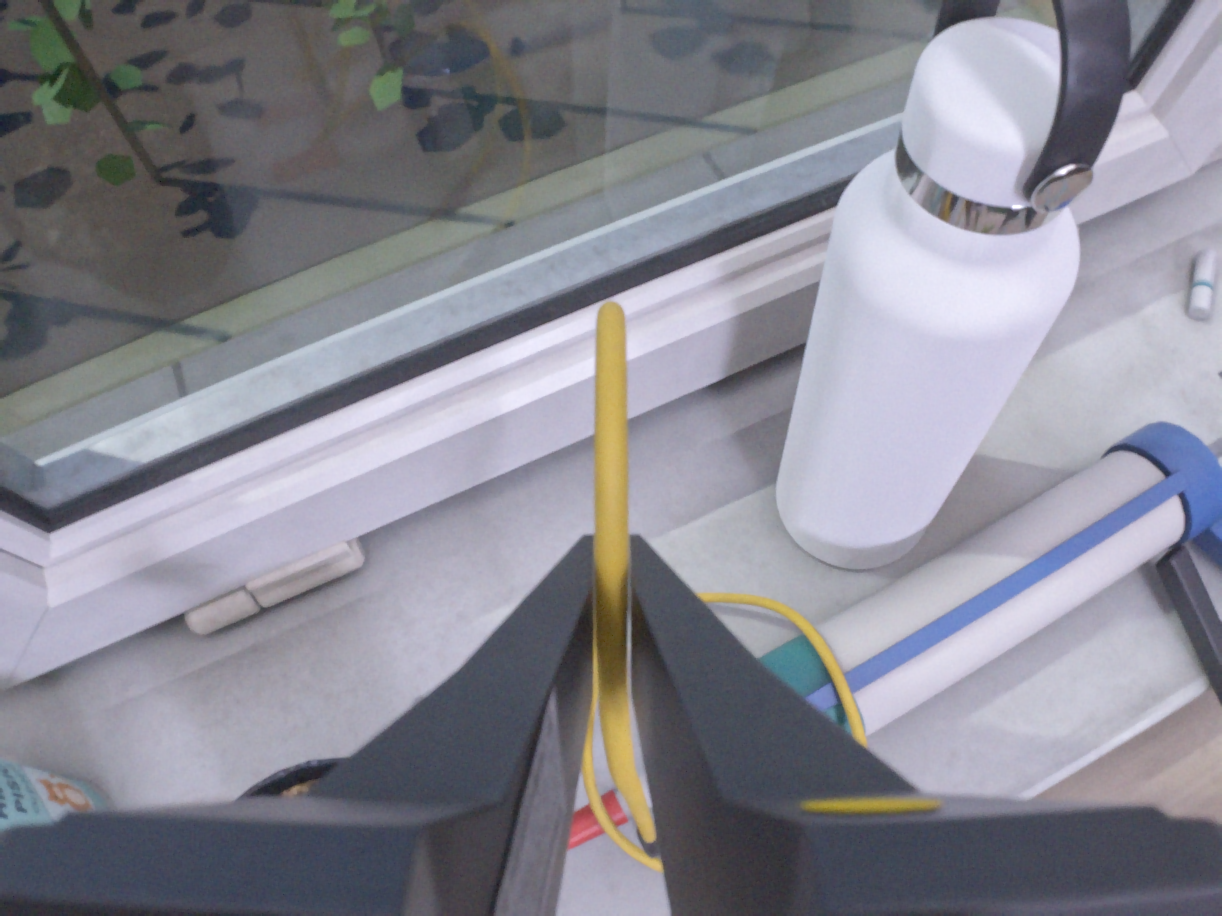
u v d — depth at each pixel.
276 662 0.407
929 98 0.210
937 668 0.347
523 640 0.095
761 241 0.364
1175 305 0.470
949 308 0.242
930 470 0.319
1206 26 0.352
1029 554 0.358
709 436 0.449
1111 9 0.176
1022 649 0.389
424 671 0.402
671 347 0.370
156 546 0.331
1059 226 0.245
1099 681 0.380
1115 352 0.458
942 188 0.221
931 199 0.227
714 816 0.073
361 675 0.402
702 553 0.420
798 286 0.374
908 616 0.351
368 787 0.071
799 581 0.411
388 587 0.421
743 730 0.079
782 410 0.453
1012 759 0.368
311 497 0.344
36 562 0.318
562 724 0.095
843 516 0.364
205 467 0.330
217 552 0.349
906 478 0.324
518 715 0.081
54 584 0.324
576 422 0.395
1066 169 0.198
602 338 0.126
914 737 0.375
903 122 0.228
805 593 0.408
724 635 0.096
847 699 0.330
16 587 0.306
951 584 0.357
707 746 0.077
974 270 0.238
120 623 0.367
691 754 0.080
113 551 0.329
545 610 0.102
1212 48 0.358
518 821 0.076
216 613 0.394
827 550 0.399
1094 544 0.355
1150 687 0.377
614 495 0.115
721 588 0.412
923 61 0.215
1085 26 0.176
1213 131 0.426
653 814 0.105
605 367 0.122
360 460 0.344
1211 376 0.448
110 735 0.394
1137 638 0.388
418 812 0.058
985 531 0.377
